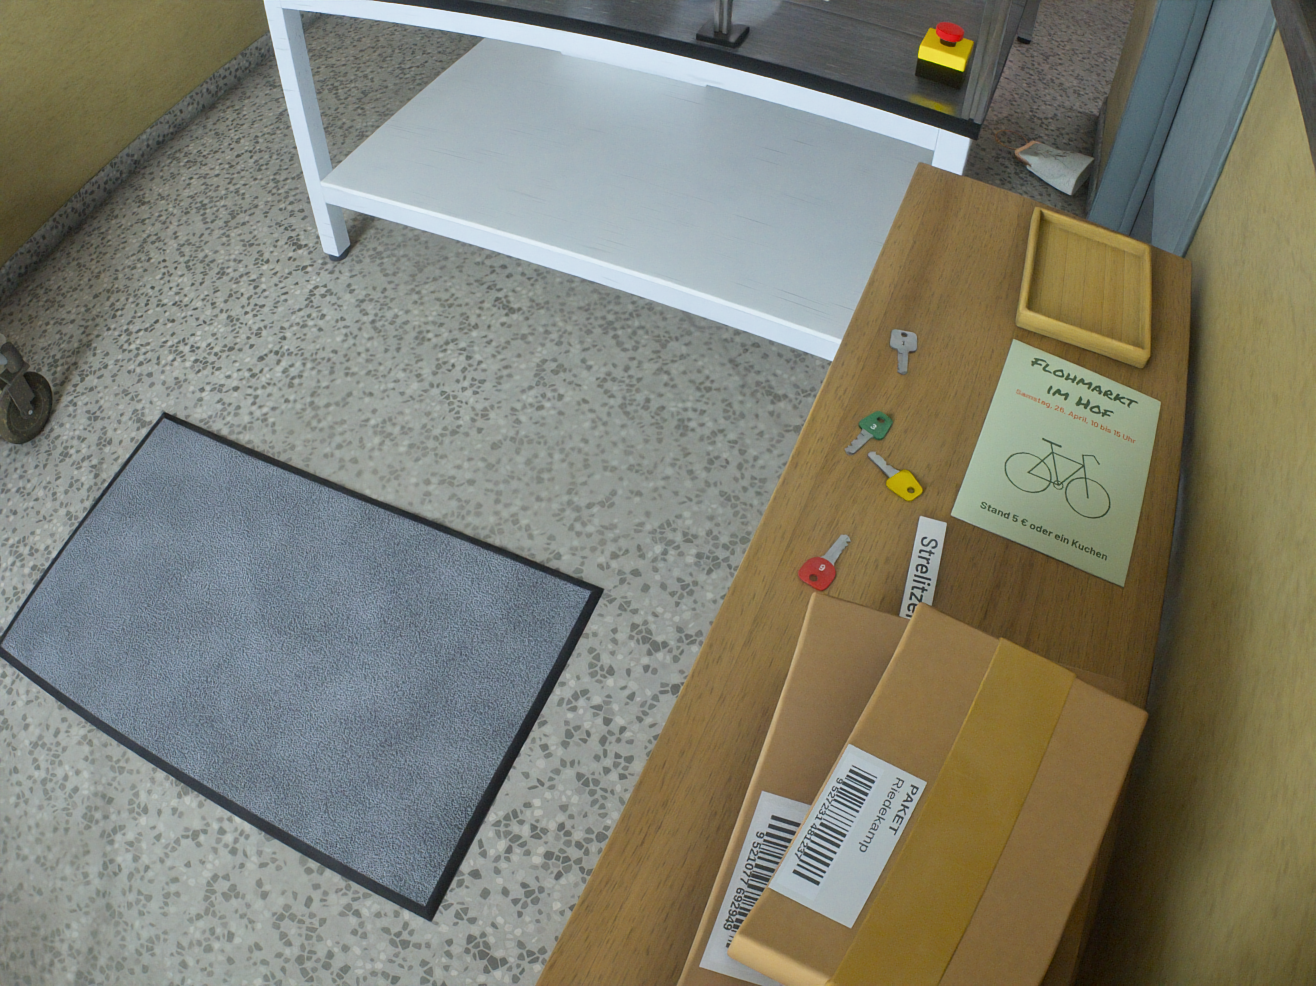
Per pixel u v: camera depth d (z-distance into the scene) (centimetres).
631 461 183.4
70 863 133.9
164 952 127.3
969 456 77.8
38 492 176.6
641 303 207.1
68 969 123.1
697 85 216.5
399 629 161.8
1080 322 86.3
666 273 178.5
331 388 192.7
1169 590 74.2
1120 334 85.7
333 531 172.5
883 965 39.8
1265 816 41.4
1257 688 49.0
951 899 41.5
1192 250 101.1
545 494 178.9
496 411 189.7
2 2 170.9
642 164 197.8
